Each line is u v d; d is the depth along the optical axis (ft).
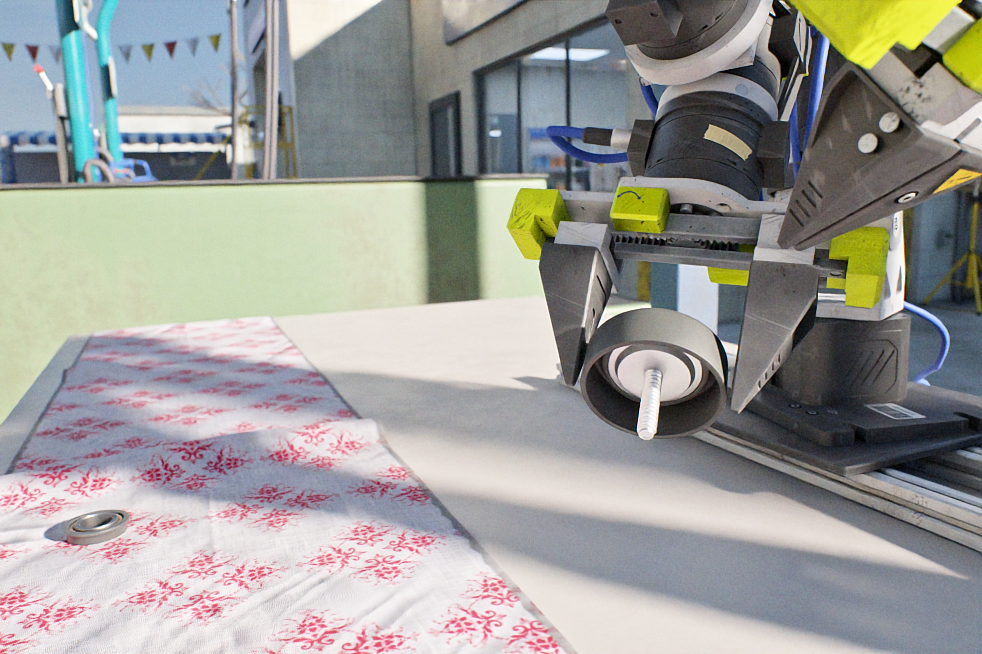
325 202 6.989
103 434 2.063
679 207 1.156
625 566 1.259
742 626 1.077
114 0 22.337
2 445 2.004
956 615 1.088
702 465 1.708
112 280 6.429
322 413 2.204
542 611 1.131
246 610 1.151
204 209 6.617
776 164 1.155
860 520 1.405
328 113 33.718
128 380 2.693
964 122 0.746
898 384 1.745
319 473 1.720
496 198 7.601
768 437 1.613
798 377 1.755
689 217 1.136
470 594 1.179
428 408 2.234
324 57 33.325
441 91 31.450
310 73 33.203
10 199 6.077
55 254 6.247
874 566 1.235
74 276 6.320
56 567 1.308
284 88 35.630
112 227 6.373
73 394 2.515
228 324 3.856
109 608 1.169
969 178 0.828
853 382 1.725
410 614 1.128
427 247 7.408
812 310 1.081
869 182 0.772
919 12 0.581
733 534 1.364
